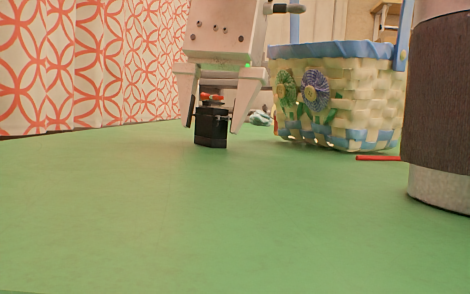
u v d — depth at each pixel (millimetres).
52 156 248
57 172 198
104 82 567
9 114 342
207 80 1694
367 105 418
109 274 88
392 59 412
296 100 474
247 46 366
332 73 412
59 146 298
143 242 110
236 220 138
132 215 135
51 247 101
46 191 158
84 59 495
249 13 373
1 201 139
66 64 437
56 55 422
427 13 188
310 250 114
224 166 264
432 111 184
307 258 108
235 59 381
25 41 351
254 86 371
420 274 103
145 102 788
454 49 172
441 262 114
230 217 141
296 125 490
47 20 405
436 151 179
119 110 593
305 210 161
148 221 129
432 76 184
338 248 118
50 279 84
